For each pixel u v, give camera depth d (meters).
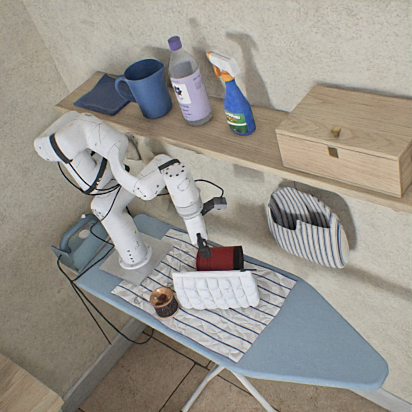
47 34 2.151
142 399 2.794
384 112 1.338
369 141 1.283
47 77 2.252
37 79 2.222
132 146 2.089
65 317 2.652
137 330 3.035
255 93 1.670
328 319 1.787
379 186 1.317
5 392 1.918
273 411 2.292
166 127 1.740
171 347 2.955
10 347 2.469
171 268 2.101
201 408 2.682
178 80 1.602
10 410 1.865
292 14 1.407
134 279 2.094
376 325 2.110
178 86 1.618
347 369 1.661
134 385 2.858
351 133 1.317
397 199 1.303
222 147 1.601
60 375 2.729
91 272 2.195
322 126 1.361
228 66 1.475
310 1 1.352
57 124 1.776
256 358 1.757
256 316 1.860
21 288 2.426
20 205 2.312
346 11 1.313
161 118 1.781
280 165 1.485
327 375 1.663
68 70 2.232
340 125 1.347
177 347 2.944
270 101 1.654
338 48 1.391
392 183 1.287
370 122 1.326
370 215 1.723
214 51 1.515
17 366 1.978
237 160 1.557
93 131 1.677
